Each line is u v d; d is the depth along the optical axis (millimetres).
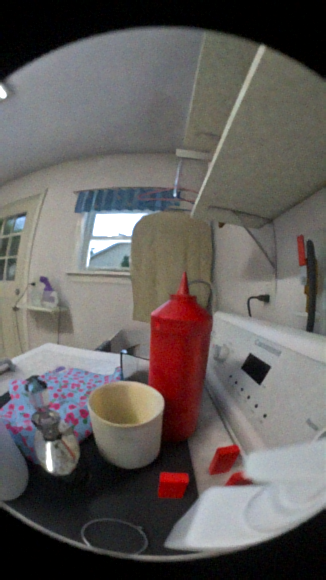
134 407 183
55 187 1143
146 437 117
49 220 1144
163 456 143
